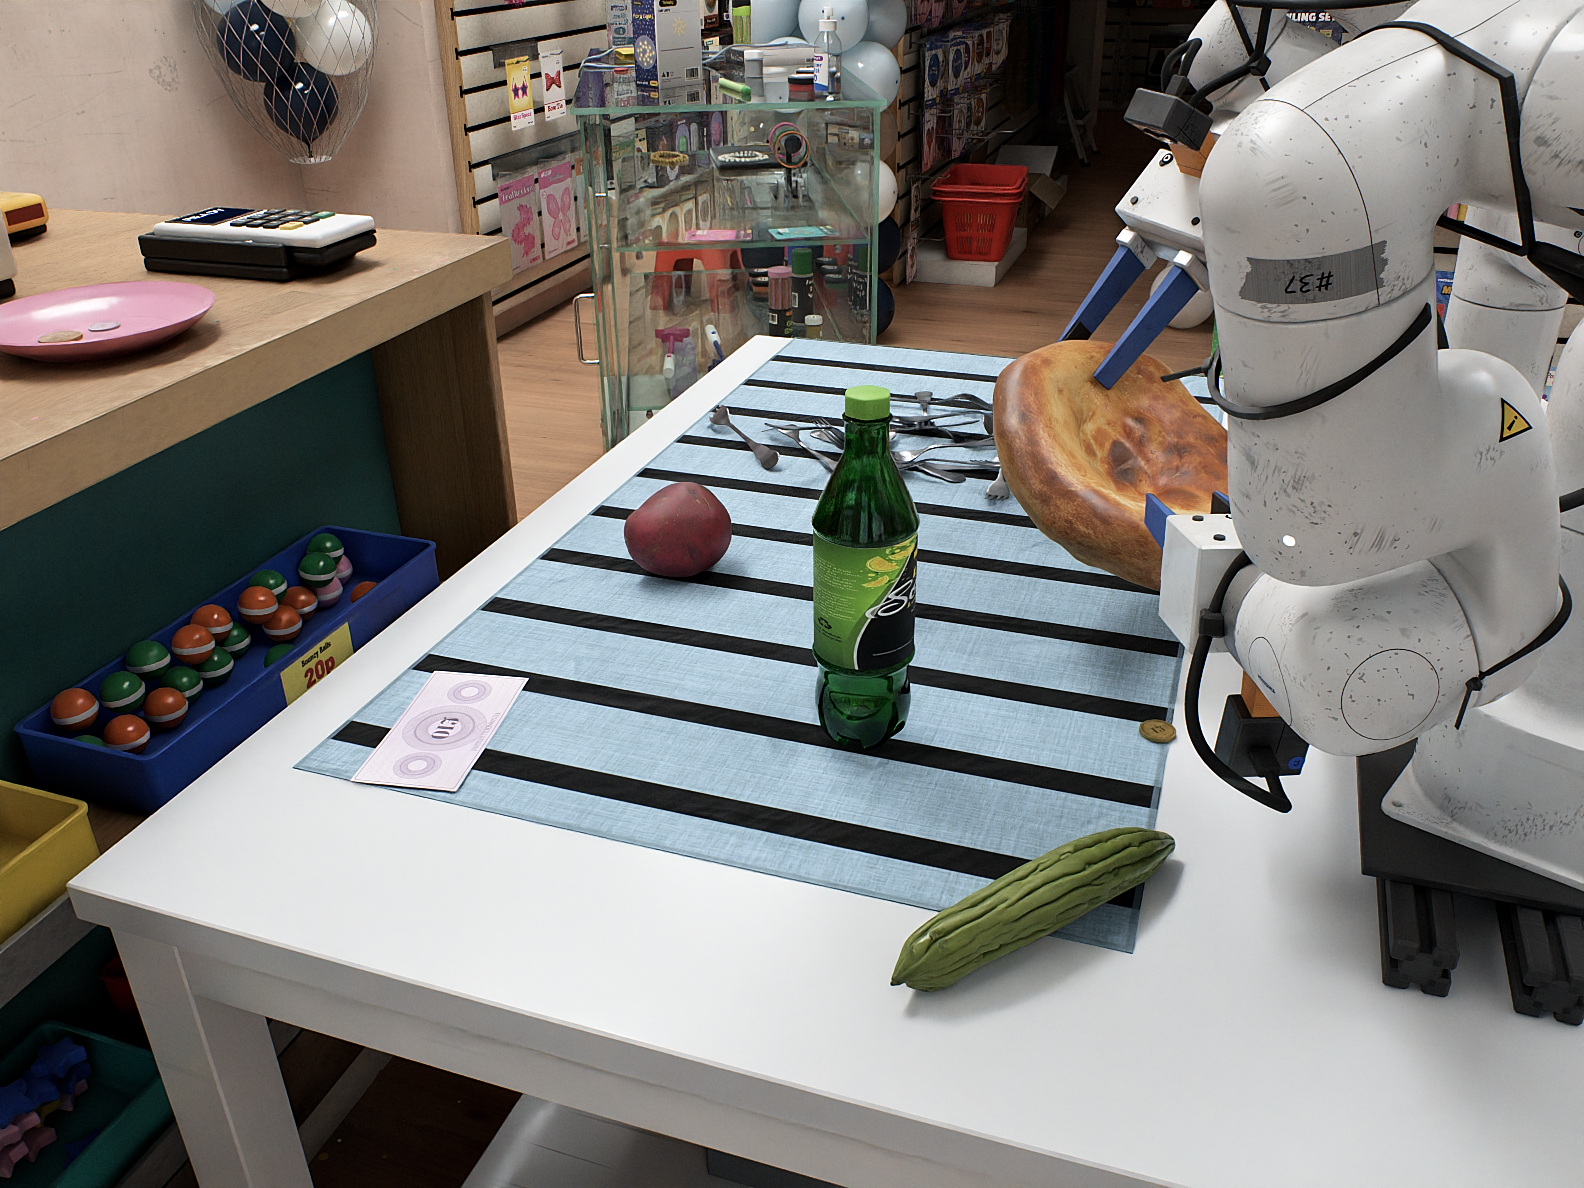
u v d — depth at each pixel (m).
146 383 0.828
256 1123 0.823
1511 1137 0.562
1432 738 0.700
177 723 0.988
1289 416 0.491
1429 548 0.521
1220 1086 0.591
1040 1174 0.568
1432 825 0.690
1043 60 5.898
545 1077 0.670
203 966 0.730
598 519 1.144
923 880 0.717
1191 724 0.654
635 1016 0.633
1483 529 0.518
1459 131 0.449
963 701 0.878
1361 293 0.454
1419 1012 0.628
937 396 1.418
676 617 0.985
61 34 2.980
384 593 1.106
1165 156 0.959
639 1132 1.141
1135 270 0.986
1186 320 3.993
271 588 1.097
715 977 0.656
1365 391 0.476
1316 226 0.442
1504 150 0.446
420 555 1.147
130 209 3.246
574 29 4.112
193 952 0.727
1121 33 8.051
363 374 1.244
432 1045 0.691
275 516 1.155
